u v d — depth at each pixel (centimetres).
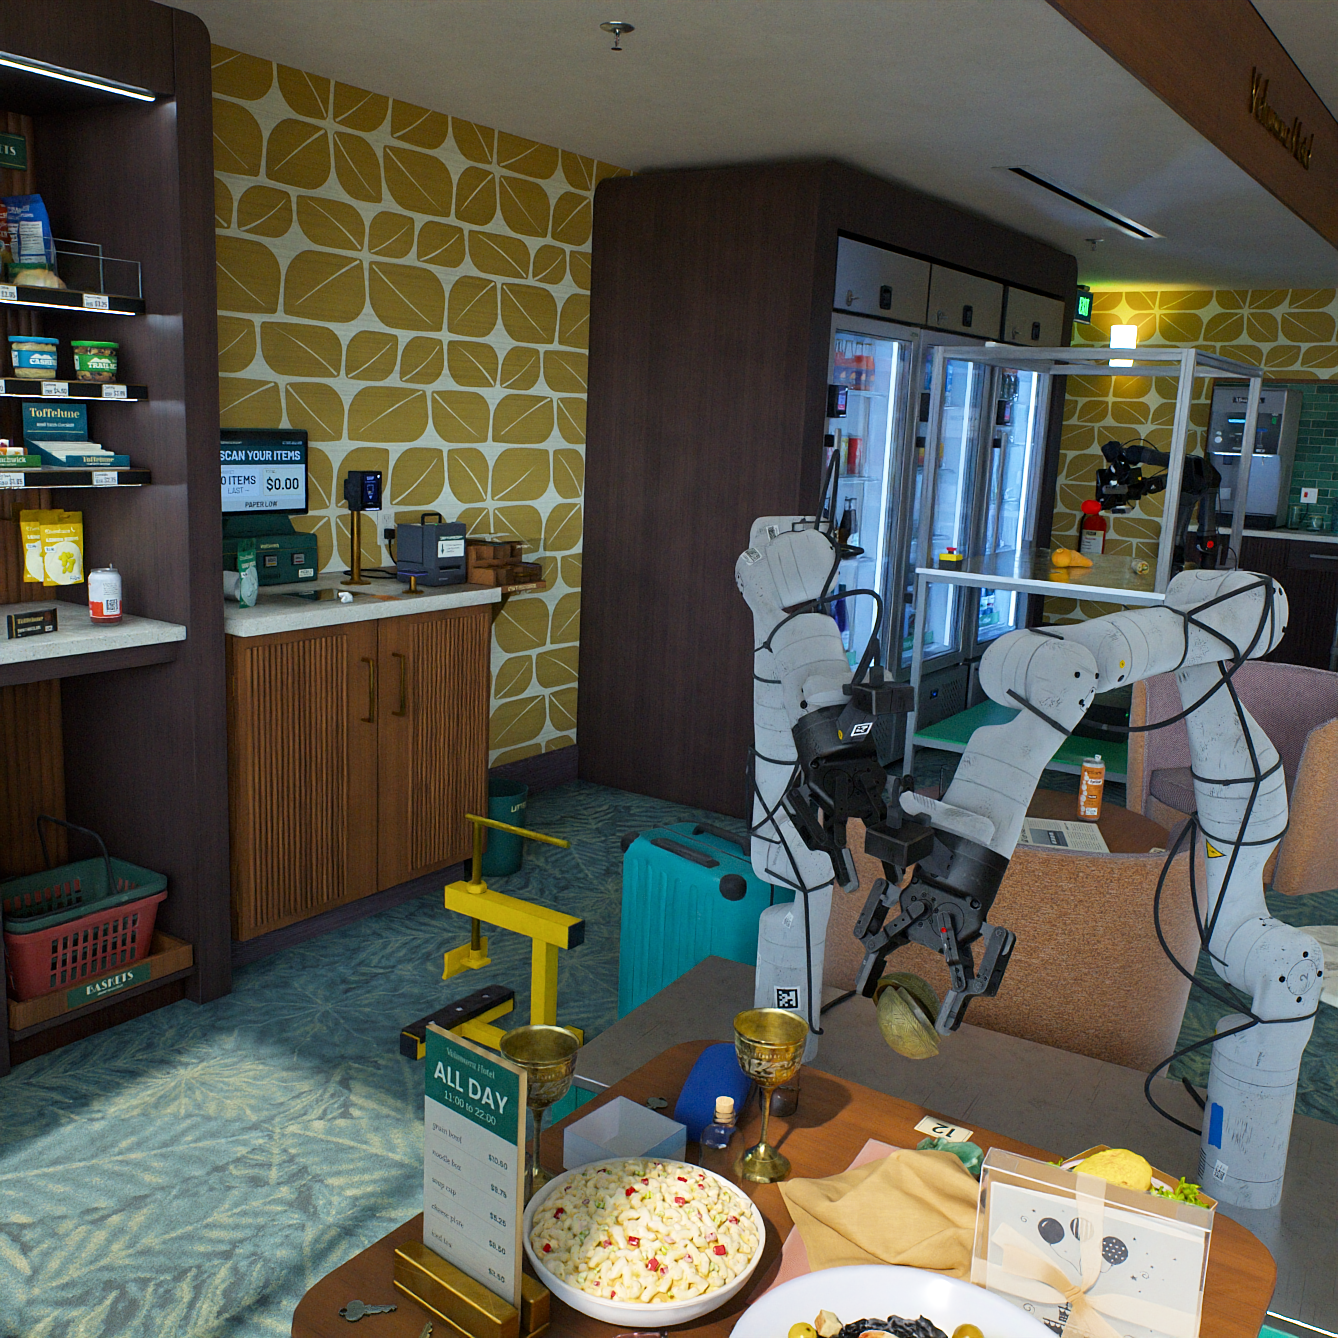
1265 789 139.8
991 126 390.2
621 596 487.3
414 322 408.0
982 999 219.3
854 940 230.5
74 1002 283.0
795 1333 91.7
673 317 458.0
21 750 318.3
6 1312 205.0
